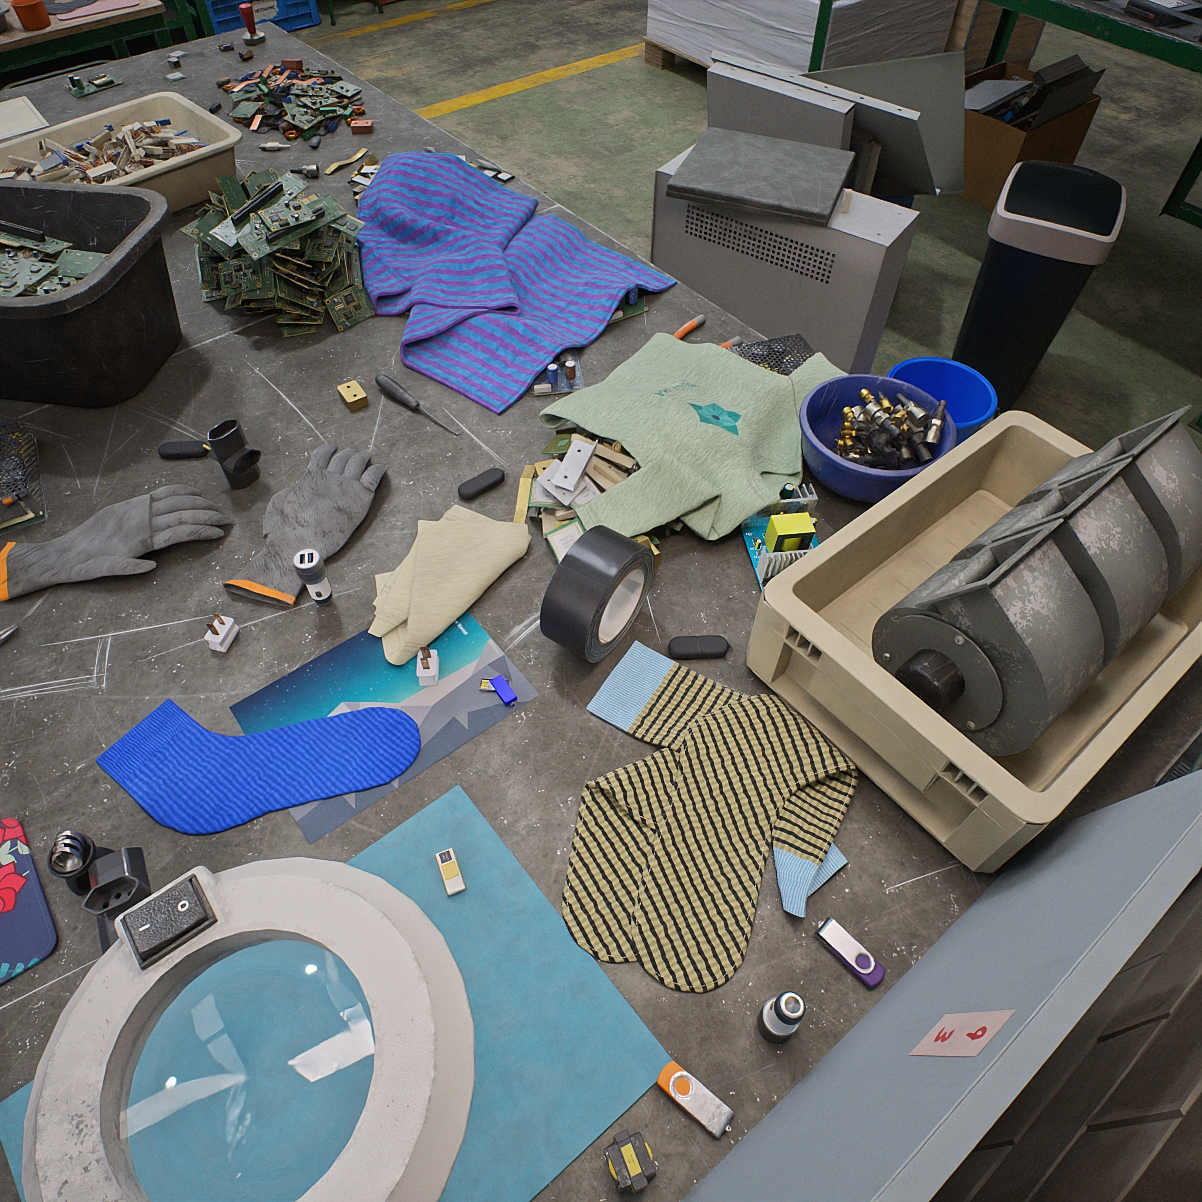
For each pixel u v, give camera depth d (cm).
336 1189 28.2
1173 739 73.5
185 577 85.1
